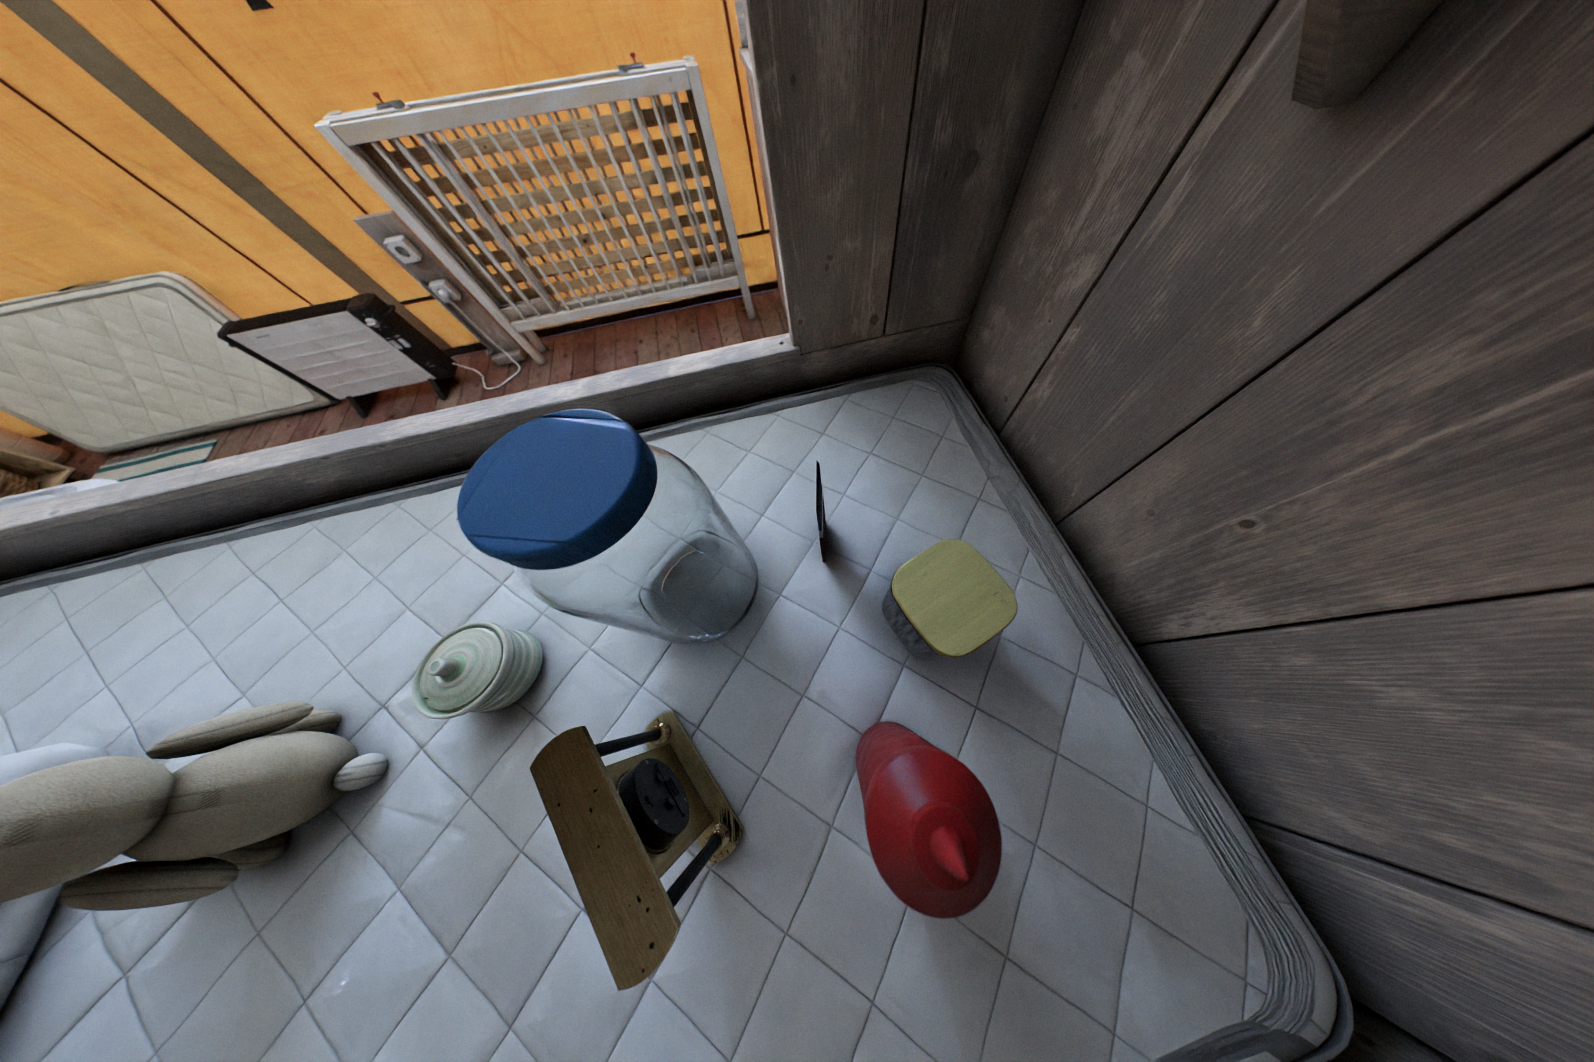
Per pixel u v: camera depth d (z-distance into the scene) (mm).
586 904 208
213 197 1219
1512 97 162
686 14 1156
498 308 1560
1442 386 198
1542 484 179
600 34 1145
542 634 438
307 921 327
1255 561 303
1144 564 403
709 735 381
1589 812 189
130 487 485
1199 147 269
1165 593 388
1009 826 337
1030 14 315
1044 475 521
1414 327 202
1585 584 176
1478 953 239
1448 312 191
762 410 591
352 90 1115
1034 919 310
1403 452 216
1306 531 267
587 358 1813
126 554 529
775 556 471
